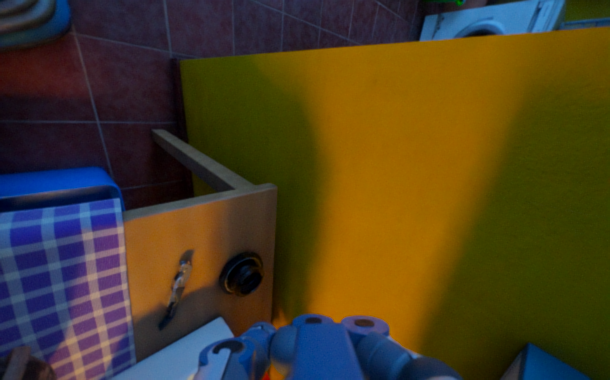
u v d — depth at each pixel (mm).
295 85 425
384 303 381
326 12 1251
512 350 262
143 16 772
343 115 362
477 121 242
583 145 193
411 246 325
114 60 763
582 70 186
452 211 277
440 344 324
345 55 337
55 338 285
